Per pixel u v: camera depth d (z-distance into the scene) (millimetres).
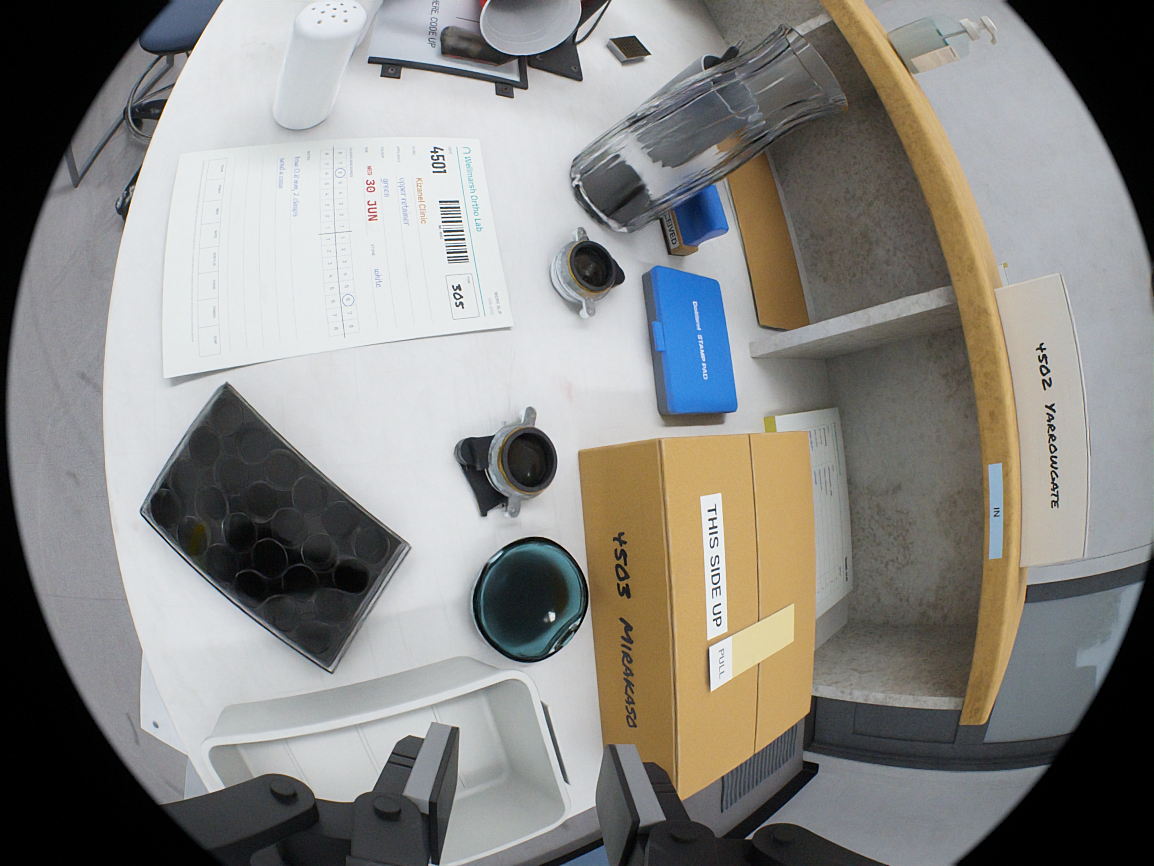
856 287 501
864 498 509
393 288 271
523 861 1058
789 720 311
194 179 193
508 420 305
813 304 551
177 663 161
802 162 531
